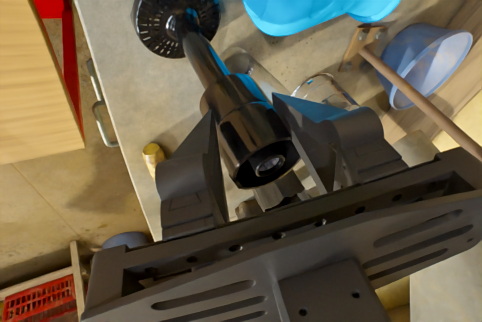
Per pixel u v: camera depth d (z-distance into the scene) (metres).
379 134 0.105
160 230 0.697
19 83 0.351
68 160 1.384
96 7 0.251
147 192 0.540
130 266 0.085
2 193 1.349
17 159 0.443
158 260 0.086
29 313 1.751
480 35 0.479
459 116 0.574
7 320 1.714
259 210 0.762
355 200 0.089
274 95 0.163
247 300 0.091
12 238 1.668
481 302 0.185
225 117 0.171
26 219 1.586
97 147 1.409
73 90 0.545
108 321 0.077
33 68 0.345
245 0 0.277
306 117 0.128
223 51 0.360
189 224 0.093
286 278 0.081
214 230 0.090
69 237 1.948
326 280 0.078
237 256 0.069
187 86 0.381
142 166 0.472
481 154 0.330
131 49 0.302
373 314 0.068
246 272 0.072
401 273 0.106
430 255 0.104
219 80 0.186
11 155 0.431
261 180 0.195
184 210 0.097
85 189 1.620
